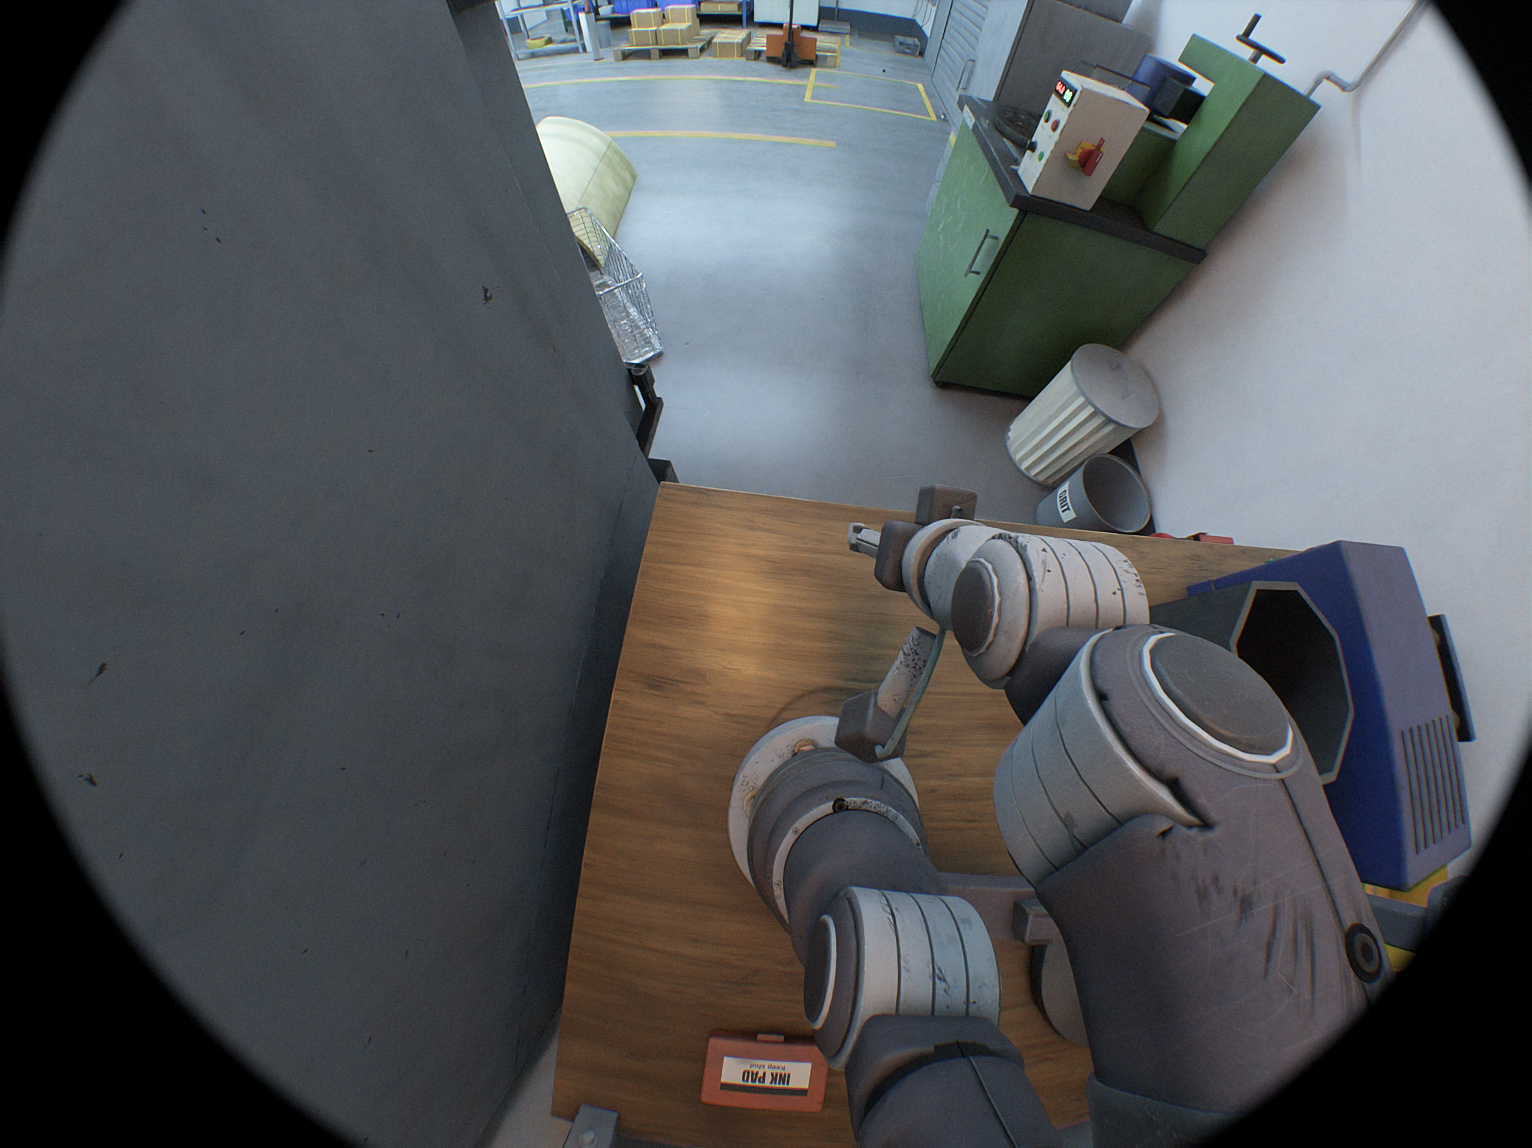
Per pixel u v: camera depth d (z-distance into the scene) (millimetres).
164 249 63
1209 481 898
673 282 1829
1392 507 444
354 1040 92
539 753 324
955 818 335
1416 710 179
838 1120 193
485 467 244
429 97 141
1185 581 449
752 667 399
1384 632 214
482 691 248
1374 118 395
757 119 2788
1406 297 411
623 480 497
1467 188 267
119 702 55
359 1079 84
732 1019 243
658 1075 211
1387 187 408
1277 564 323
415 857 169
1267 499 722
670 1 4351
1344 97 441
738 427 1483
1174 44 873
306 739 119
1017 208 890
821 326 1731
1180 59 686
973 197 1199
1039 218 908
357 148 117
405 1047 118
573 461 365
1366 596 231
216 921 62
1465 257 296
